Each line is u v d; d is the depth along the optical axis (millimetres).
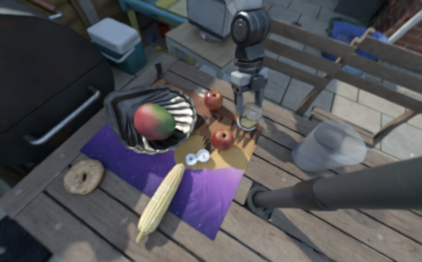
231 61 870
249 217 419
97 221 393
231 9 360
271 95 1564
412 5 1599
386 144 1385
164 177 452
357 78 784
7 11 330
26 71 385
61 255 358
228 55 857
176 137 472
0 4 349
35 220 386
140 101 539
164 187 398
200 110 568
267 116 577
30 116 435
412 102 741
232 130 538
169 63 672
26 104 415
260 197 399
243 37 359
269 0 2496
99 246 370
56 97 469
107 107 476
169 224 400
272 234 405
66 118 478
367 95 1654
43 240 369
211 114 563
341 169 499
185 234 393
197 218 410
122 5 1460
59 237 373
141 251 371
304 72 773
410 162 120
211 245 386
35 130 461
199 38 911
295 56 747
